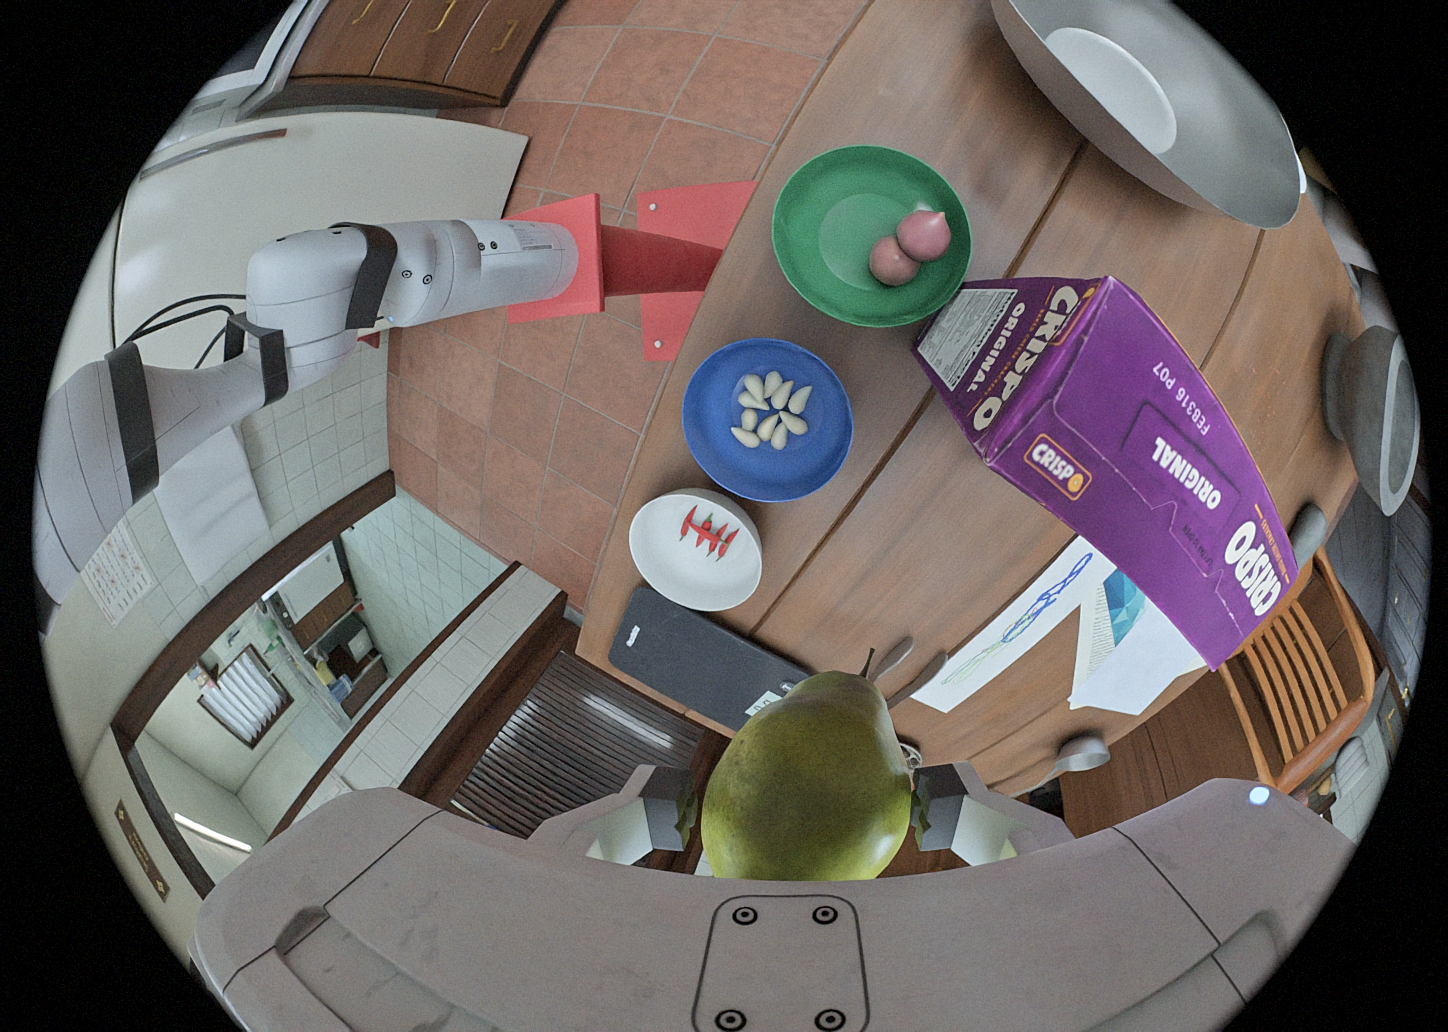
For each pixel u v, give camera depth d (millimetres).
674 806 87
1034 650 359
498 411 1381
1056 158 148
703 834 100
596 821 77
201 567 706
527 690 1555
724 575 395
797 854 74
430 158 566
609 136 784
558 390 1271
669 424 348
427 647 1309
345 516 1538
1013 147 157
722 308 285
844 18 449
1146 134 91
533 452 1433
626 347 1134
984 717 427
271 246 102
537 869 51
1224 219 94
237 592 945
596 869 54
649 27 546
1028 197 175
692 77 647
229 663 1753
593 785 1410
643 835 87
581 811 80
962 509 312
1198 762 651
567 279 382
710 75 636
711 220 872
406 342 1326
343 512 1514
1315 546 133
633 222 925
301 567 2065
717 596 387
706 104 693
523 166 864
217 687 1510
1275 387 135
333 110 368
